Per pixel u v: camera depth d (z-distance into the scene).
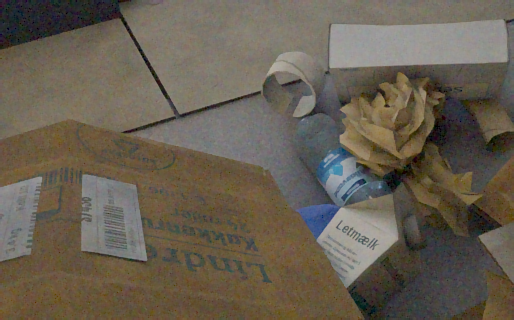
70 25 0.958
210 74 0.860
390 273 0.461
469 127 0.778
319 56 0.895
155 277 0.339
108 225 0.369
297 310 0.366
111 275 0.324
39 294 0.292
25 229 0.349
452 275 0.600
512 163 0.650
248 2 1.024
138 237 0.370
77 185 0.402
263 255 0.414
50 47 0.924
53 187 0.394
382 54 0.700
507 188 0.636
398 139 0.570
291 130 0.774
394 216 0.471
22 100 0.820
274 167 0.723
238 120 0.790
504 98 0.827
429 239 0.637
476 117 0.756
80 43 0.931
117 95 0.825
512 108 0.809
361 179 0.620
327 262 0.447
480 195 0.600
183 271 0.356
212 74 0.860
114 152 0.474
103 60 0.892
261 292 0.369
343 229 0.472
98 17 0.973
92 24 0.976
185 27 0.962
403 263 0.464
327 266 0.439
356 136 0.608
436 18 0.985
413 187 0.616
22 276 0.308
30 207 0.373
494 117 0.730
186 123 0.786
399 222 0.459
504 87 0.847
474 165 0.723
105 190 0.409
